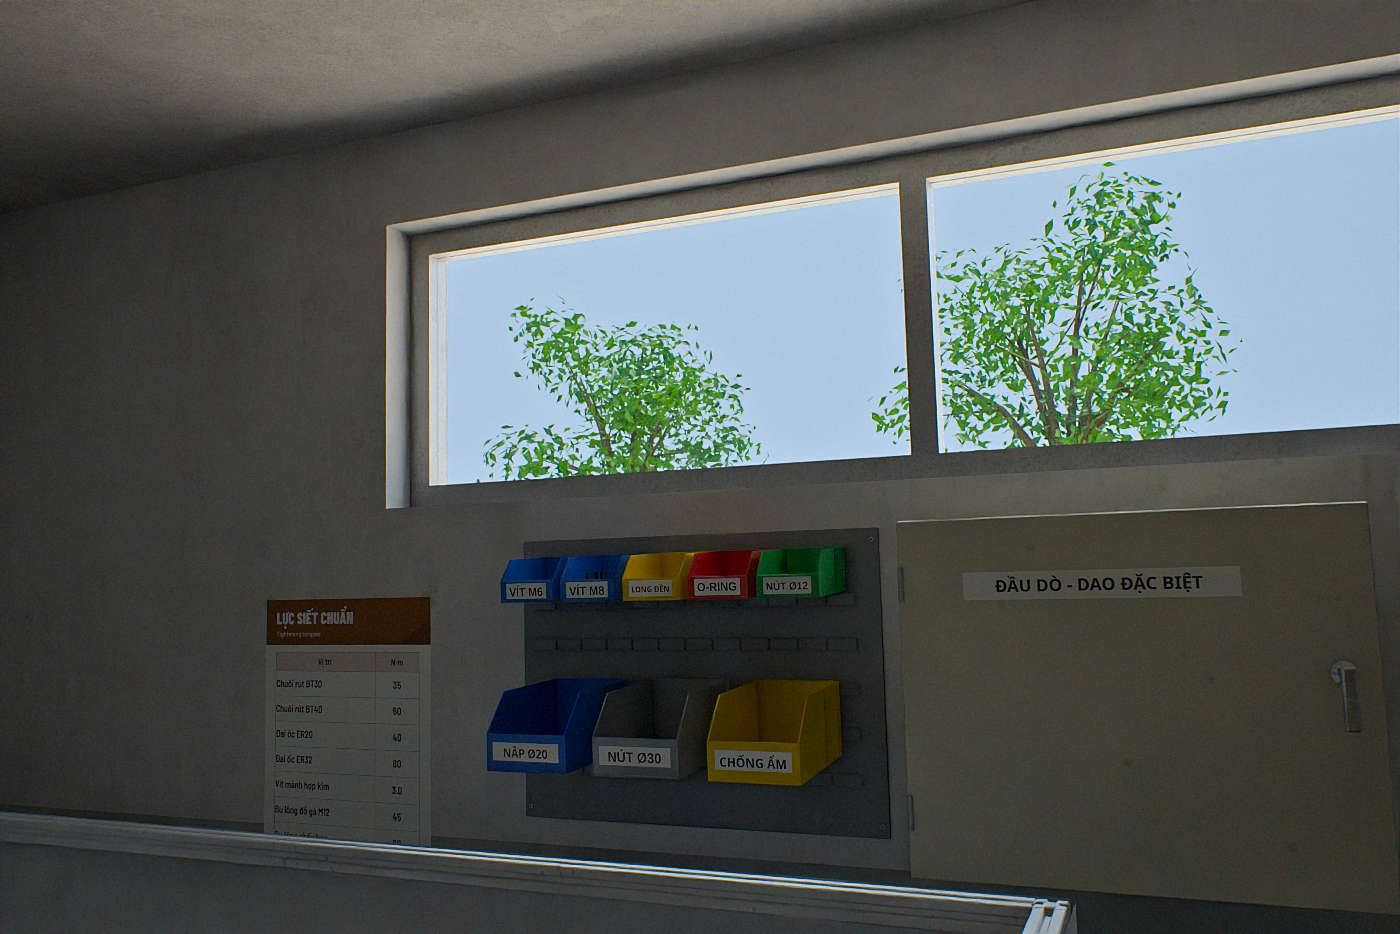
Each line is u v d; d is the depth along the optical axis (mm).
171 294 2596
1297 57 1745
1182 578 1524
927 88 1963
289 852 1369
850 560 1936
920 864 1623
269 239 2499
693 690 2010
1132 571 1549
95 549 2619
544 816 2115
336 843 1358
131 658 2548
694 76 2136
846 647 1918
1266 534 1491
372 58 2051
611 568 2092
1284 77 1765
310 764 2336
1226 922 1683
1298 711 1460
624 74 2143
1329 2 1735
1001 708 1599
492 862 1251
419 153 2363
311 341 2430
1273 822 1460
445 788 2210
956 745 1618
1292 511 1482
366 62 2066
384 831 2254
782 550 1943
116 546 2595
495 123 2298
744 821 1968
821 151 2027
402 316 2411
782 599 1968
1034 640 1590
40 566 2682
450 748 2214
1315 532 1470
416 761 2239
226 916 1436
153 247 2630
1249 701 1482
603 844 2074
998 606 1612
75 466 2666
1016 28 1913
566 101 2238
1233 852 1474
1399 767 1617
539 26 1948
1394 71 1754
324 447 2393
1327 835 1436
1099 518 1571
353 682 2312
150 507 2565
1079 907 1761
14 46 1970
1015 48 1911
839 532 1947
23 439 2740
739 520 2027
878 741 1892
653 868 1199
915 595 1658
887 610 1913
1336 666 1443
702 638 2026
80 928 1527
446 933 1305
